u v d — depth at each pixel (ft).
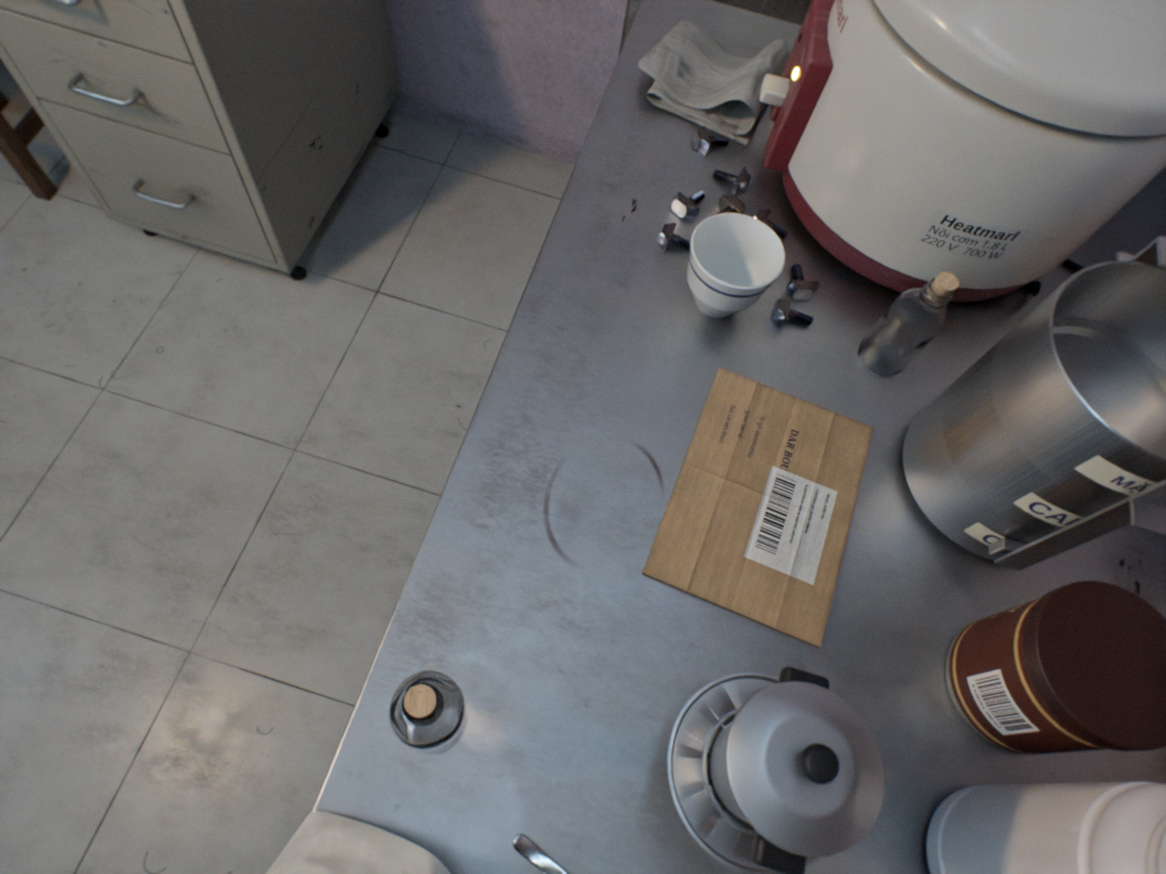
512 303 5.294
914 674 1.595
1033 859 1.131
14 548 4.240
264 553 4.362
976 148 1.562
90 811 3.723
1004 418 1.432
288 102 4.267
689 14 2.486
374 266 5.320
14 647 4.016
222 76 3.629
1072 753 1.555
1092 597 1.364
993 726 1.478
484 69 5.389
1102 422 1.247
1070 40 1.404
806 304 2.002
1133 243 2.218
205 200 4.455
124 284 5.061
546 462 1.729
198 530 4.384
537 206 5.705
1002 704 1.423
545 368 1.839
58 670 3.988
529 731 1.474
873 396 1.894
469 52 5.301
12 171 5.382
